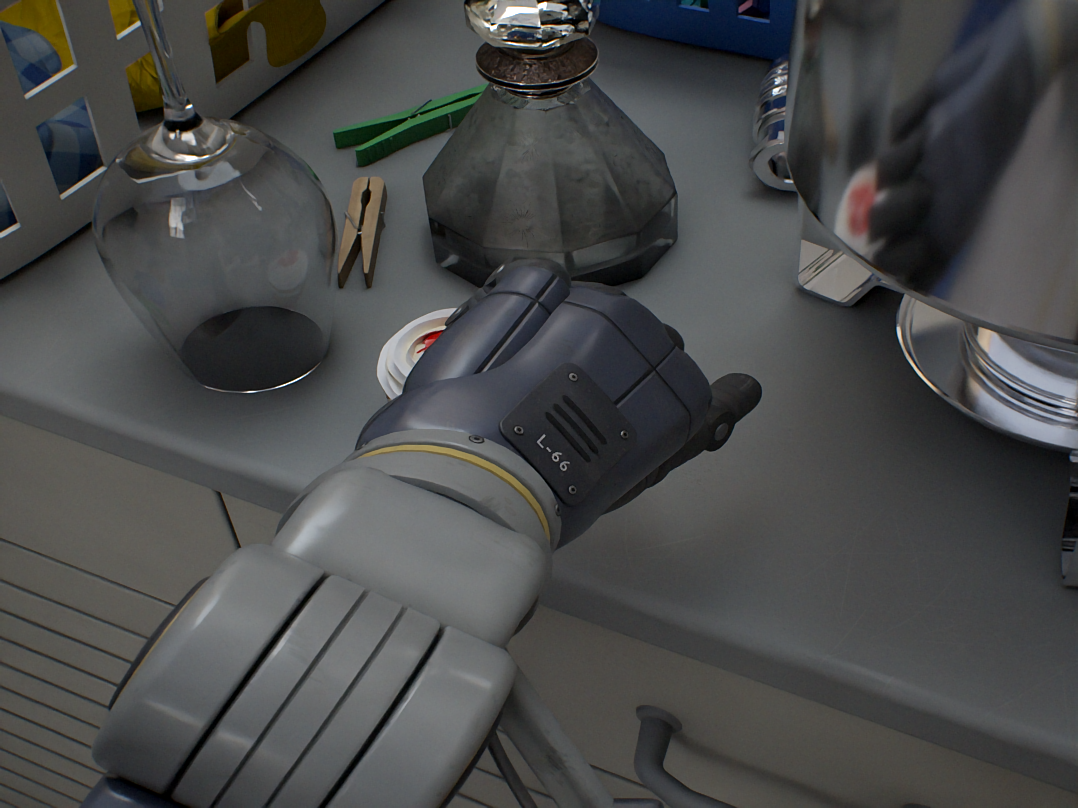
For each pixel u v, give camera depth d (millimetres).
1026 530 609
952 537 609
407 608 390
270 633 359
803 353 681
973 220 482
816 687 582
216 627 357
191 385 685
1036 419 615
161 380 688
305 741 354
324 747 354
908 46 456
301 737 354
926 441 643
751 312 700
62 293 731
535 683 704
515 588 414
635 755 663
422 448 447
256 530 712
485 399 474
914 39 453
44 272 741
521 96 668
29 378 693
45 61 802
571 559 610
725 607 591
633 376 506
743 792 695
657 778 653
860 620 584
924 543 607
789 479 633
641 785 739
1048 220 467
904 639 578
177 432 666
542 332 499
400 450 447
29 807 1240
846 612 587
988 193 471
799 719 627
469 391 476
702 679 637
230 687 354
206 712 354
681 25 827
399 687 361
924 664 570
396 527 414
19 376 694
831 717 615
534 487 451
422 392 475
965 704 558
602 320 506
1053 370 604
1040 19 420
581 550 613
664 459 519
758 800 694
